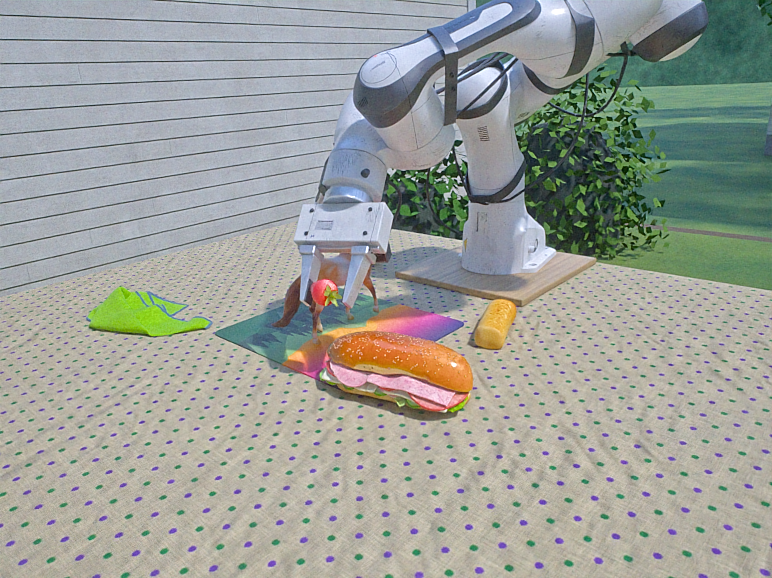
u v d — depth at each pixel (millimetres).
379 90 721
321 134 4430
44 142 3063
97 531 553
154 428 719
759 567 472
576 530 521
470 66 1083
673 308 986
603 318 963
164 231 3643
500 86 1010
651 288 1081
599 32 746
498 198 1119
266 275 1287
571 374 790
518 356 849
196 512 570
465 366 706
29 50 2939
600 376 781
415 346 724
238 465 638
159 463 650
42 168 3078
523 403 727
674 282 1105
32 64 2960
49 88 3035
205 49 3625
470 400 741
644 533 513
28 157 3021
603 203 4041
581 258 1232
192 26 3537
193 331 1006
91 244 3332
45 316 1117
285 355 889
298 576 489
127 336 1001
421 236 1535
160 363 893
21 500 602
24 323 1088
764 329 890
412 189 2993
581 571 478
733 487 562
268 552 516
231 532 542
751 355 813
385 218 794
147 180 3505
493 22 722
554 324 950
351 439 674
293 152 4266
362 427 696
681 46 824
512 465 613
